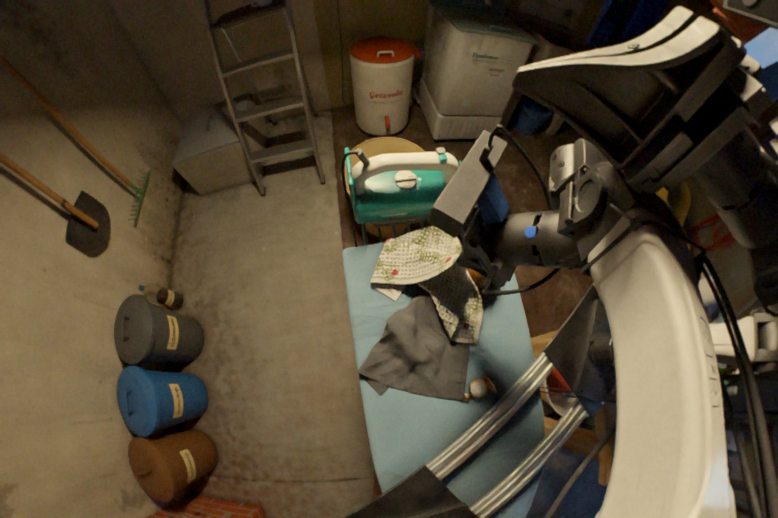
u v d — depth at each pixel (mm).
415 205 478
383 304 475
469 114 1403
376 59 1104
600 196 128
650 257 90
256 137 1478
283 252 1424
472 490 370
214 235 1457
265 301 1339
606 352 355
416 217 526
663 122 64
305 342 1279
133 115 927
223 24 701
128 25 540
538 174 207
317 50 1294
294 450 1108
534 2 938
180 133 1473
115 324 815
